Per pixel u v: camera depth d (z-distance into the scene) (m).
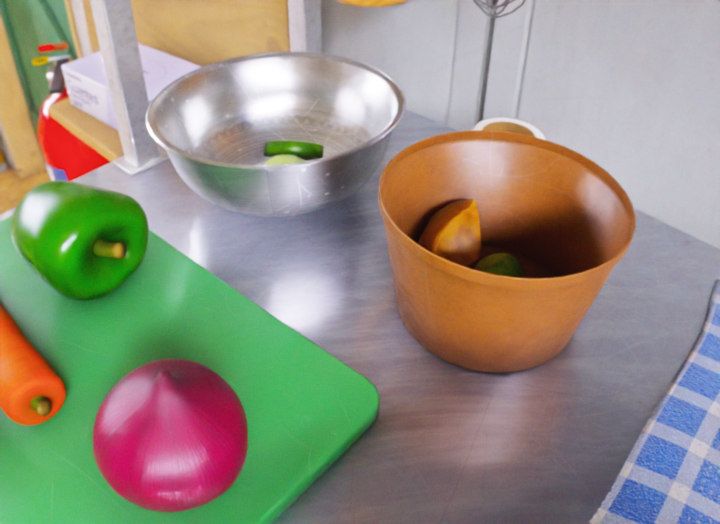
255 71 0.539
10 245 0.434
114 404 0.265
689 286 0.418
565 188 0.400
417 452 0.318
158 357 0.353
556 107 0.576
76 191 0.367
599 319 0.394
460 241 0.435
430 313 0.343
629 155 0.543
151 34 0.925
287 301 0.408
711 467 0.298
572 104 0.562
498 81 0.609
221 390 0.282
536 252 0.433
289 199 0.420
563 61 0.547
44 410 0.298
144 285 0.402
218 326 0.373
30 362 0.308
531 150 0.405
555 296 0.305
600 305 0.404
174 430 0.254
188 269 0.414
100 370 0.344
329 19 0.736
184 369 0.281
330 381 0.341
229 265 0.436
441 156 0.408
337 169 0.415
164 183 0.519
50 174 1.041
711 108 0.467
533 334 0.330
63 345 0.359
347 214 0.484
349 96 0.534
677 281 0.422
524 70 0.582
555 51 0.548
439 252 0.430
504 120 0.499
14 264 0.417
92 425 0.314
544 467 0.309
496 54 0.595
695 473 0.297
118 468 0.251
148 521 0.273
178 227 0.471
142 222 0.390
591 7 0.501
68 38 1.549
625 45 0.496
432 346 0.365
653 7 0.462
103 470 0.258
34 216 0.359
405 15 0.652
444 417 0.336
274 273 0.430
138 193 0.508
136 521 0.272
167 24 0.877
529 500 0.295
